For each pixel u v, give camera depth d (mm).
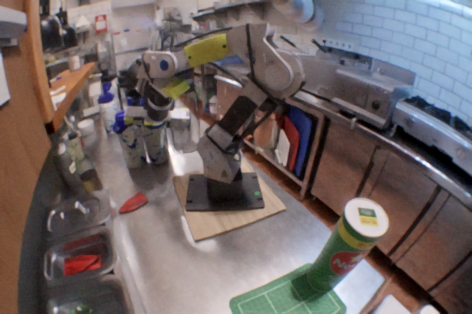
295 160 1732
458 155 587
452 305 476
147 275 324
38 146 253
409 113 829
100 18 2316
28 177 198
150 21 6845
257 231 421
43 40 481
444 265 606
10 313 63
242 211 457
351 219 219
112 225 336
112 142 736
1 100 138
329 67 1256
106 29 2473
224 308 282
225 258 366
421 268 758
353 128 1077
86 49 2507
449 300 511
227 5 2385
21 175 179
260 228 427
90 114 996
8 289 78
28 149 213
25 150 206
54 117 360
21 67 194
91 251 317
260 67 288
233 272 341
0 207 115
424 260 743
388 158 925
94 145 719
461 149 566
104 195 392
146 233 406
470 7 370
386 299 267
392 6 975
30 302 158
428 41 853
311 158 1472
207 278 330
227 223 428
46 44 500
